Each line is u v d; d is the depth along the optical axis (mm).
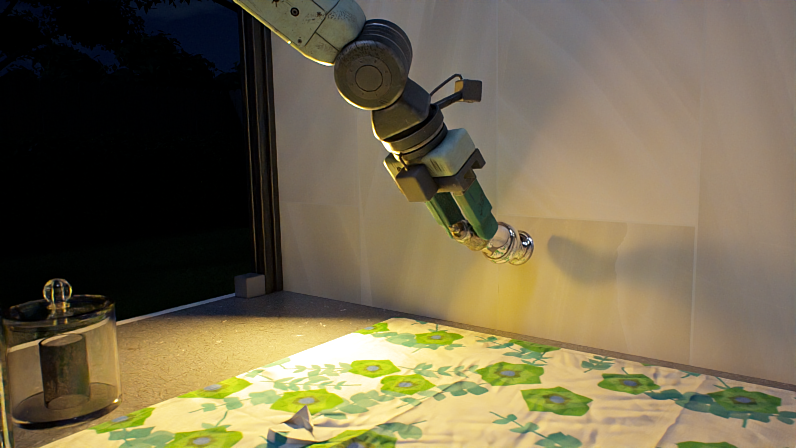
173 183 7495
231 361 763
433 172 657
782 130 633
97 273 4956
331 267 1053
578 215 776
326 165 1032
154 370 738
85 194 6689
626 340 758
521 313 842
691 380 669
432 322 910
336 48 592
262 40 1069
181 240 6592
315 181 1052
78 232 6882
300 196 1079
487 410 606
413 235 938
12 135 6910
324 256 1060
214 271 4974
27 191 6264
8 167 5988
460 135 647
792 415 580
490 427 570
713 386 652
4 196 6133
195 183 7727
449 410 608
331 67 999
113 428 585
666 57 692
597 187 757
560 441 540
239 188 8240
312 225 1069
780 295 652
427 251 926
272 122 1089
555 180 789
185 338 860
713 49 663
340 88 610
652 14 696
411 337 839
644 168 721
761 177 650
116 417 611
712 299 693
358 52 586
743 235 666
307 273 1091
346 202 1014
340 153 1009
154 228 7679
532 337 830
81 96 7480
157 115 8280
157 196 7308
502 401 626
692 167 689
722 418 577
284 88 1071
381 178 963
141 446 548
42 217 6202
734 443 530
